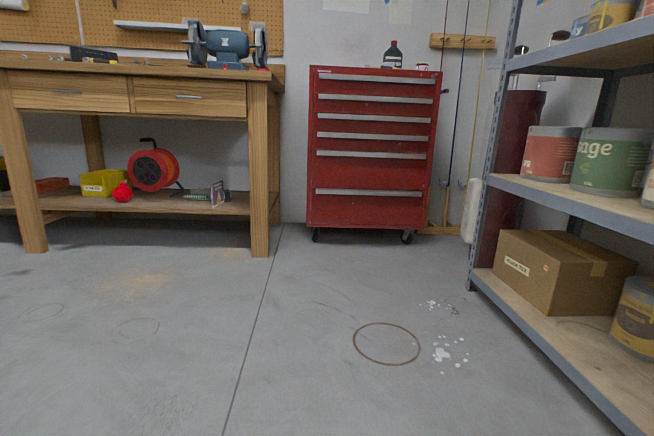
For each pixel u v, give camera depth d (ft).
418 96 5.649
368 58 6.929
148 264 5.304
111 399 2.777
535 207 5.685
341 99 5.499
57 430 2.487
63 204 5.600
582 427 2.703
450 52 6.974
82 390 2.854
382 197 6.105
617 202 2.929
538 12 5.740
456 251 6.426
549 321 3.592
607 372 2.861
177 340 3.540
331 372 3.181
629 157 3.059
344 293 4.664
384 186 6.050
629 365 2.960
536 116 4.926
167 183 6.733
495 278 4.572
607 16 3.133
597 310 3.708
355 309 4.275
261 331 3.750
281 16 6.570
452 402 2.894
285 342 3.582
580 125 4.772
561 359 3.062
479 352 3.555
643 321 2.997
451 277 5.304
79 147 7.133
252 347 3.482
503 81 4.109
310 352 3.444
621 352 3.132
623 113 4.113
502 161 5.146
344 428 2.604
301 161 7.445
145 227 7.031
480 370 3.291
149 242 6.217
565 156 3.760
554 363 3.149
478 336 3.828
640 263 3.853
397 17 6.742
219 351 3.401
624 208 2.702
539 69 4.175
